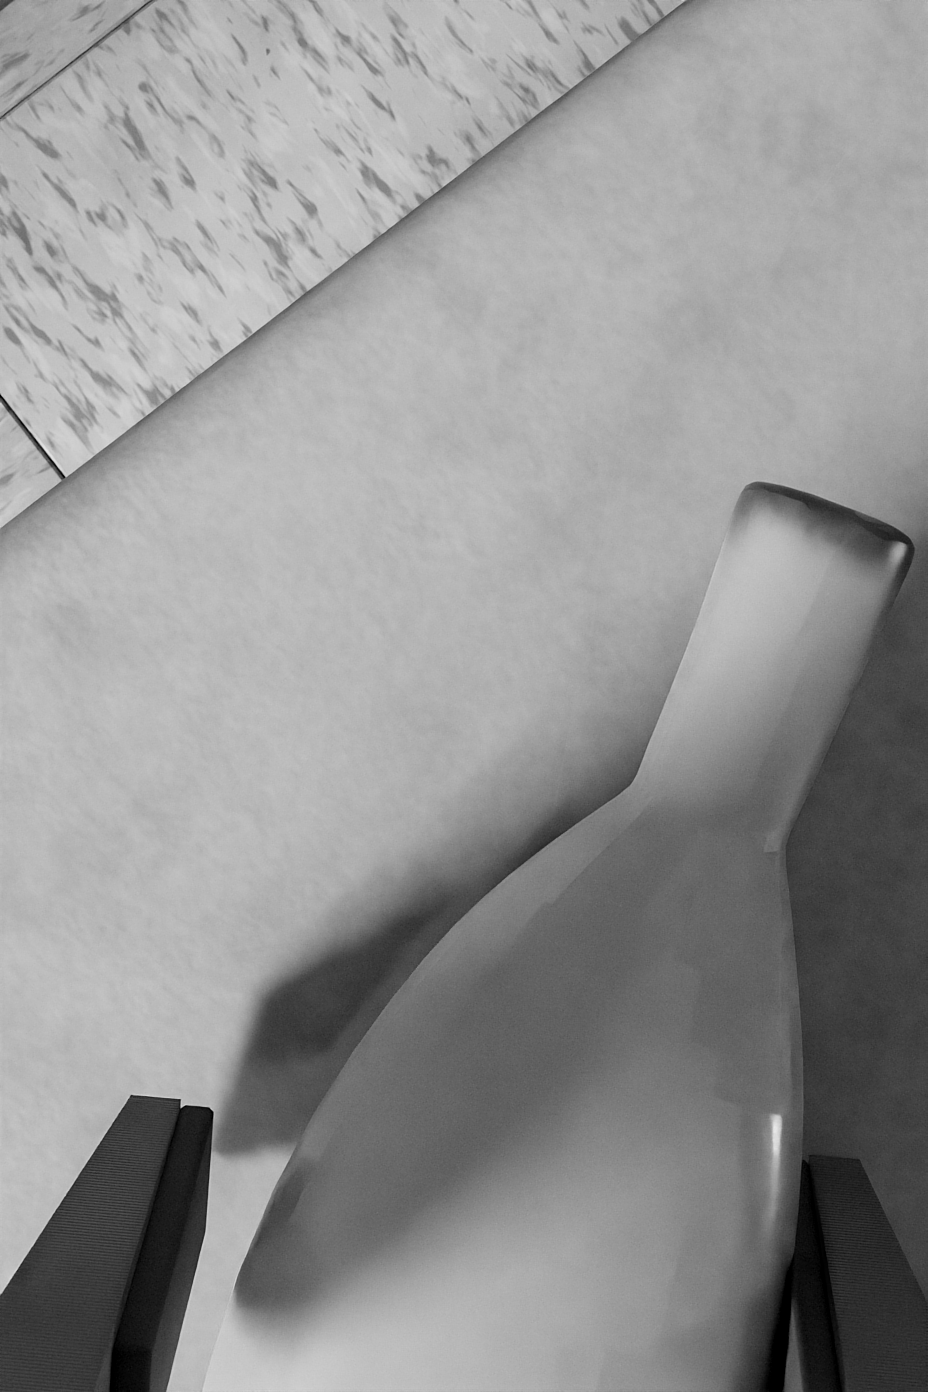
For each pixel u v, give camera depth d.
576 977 0.191
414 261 0.212
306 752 0.214
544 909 0.193
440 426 0.212
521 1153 0.188
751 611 0.195
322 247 1.106
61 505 0.214
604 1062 0.189
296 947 0.215
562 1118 0.189
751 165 0.211
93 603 0.213
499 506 0.213
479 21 1.099
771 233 0.211
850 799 0.214
